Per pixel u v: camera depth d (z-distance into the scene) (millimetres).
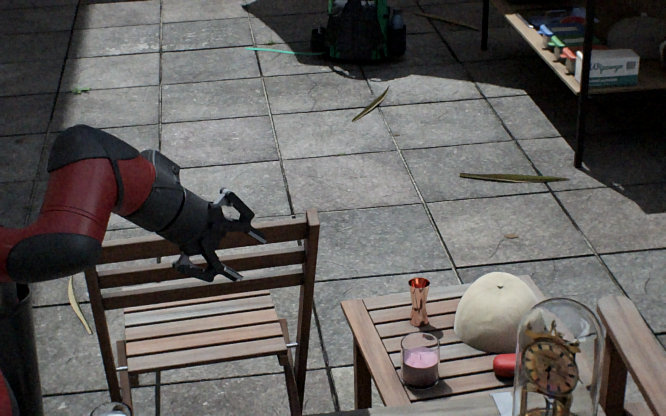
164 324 2451
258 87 5030
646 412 2204
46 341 3237
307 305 2218
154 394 2987
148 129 4633
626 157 4225
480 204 3917
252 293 2557
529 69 5112
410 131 4522
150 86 5087
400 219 3841
